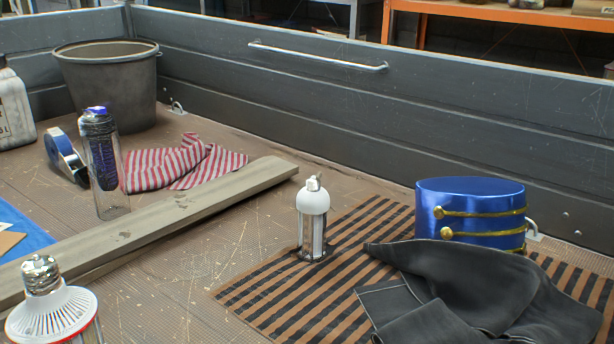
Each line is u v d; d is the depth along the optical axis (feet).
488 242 2.509
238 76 4.695
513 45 7.872
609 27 5.807
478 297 2.519
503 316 2.425
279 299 2.670
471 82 3.244
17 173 4.036
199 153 4.090
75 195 3.710
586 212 3.059
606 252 3.066
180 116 5.304
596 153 2.907
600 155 2.897
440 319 2.442
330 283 2.795
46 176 3.991
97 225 3.336
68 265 2.702
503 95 3.138
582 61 7.313
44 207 3.547
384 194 3.760
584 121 2.889
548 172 3.124
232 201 3.443
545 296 2.623
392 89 3.649
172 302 2.651
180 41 5.084
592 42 7.147
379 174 4.004
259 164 3.888
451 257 2.545
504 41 7.925
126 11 5.447
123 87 4.527
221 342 2.396
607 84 2.751
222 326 2.493
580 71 7.375
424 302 2.612
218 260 2.991
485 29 8.050
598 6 5.917
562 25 6.111
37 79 4.969
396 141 3.798
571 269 2.929
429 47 8.779
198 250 3.083
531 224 3.219
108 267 2.857
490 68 3.132
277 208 3.558
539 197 3.217
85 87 4.470
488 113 3.248
